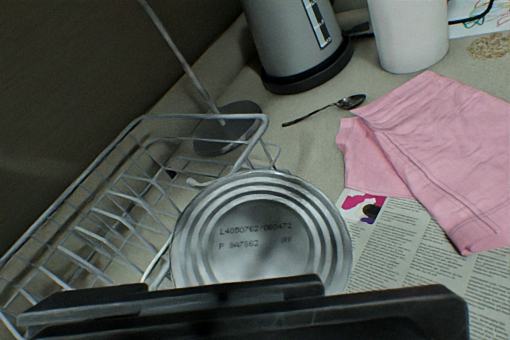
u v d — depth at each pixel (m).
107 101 0.550
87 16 0.509
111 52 0.544
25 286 0.441
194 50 0.672
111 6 0.535
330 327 0.076
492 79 0.422
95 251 0.505
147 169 0.607
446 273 0.296
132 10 0.562
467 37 0.498
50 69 0.480
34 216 0.489
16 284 0.434
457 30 0.519
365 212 0.373
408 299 0.078
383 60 0.516
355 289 0.321
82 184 0.522
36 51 0.464
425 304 0.078
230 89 0.724
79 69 0.510
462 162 0.350
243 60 0.764
